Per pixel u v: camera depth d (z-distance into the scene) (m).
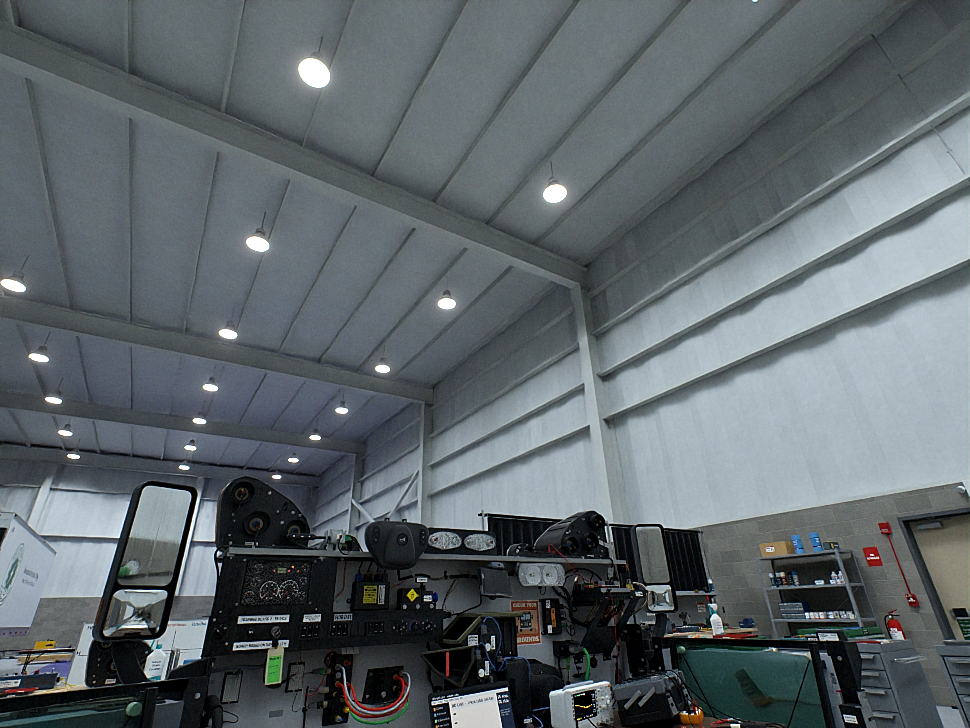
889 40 8.448
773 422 8.653
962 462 6.454
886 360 7.438
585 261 13.686
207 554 29.107
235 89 9.151
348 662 2.054
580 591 2.803
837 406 7.861
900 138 7.750
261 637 1.899
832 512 7.459
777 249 9.324
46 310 14.773
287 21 8.136
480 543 2.594
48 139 9.970
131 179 10.887
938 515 6.435
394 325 16.786
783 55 8.895
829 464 7.732
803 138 9.136
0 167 10.540
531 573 2.686
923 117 7.739
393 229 12.603
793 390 8.450
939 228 7.226
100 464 27.721
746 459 8.921
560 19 8.237
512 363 16.275
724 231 10.427
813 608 7.353
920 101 7.835
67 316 15.002
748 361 9.280
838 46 8.781
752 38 8.555
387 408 23.509
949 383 6.721
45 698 1.374
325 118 9.740
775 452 8.483
